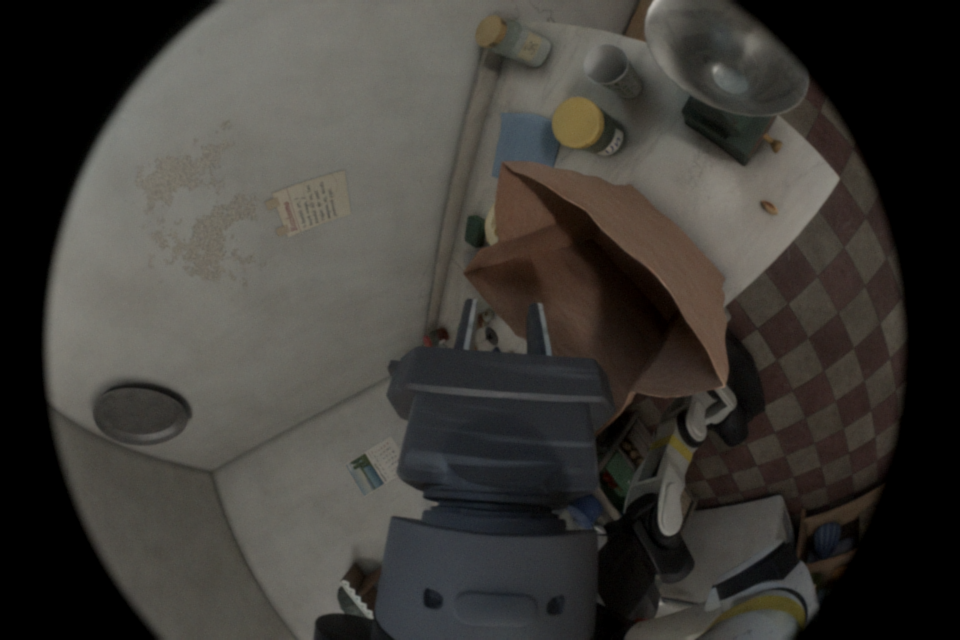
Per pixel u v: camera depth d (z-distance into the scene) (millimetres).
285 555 785
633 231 183
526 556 51
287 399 965
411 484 95
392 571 56
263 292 536
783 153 107
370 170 491
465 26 261
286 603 620
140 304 241
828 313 341
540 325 150
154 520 277
